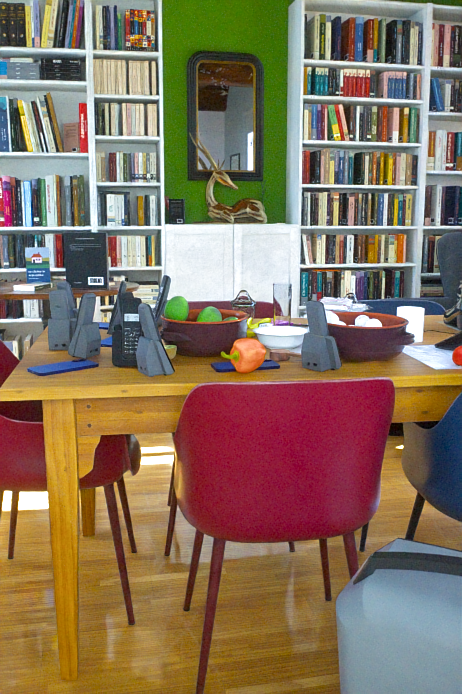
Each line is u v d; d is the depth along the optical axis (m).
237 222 4.135
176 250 4.024
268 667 1.744
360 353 1.710
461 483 1.588
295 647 1.826
